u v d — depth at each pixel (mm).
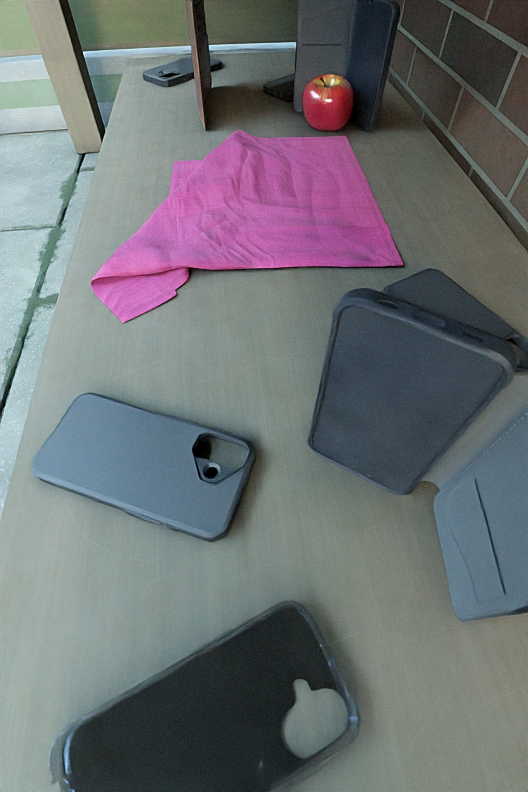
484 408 169
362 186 499
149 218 442
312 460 287
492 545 195
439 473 248
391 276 402
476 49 570
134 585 239
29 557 248
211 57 757
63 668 215
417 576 242
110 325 362
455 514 234
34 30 738
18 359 591
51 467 270
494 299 383
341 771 191
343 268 408
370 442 240
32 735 197
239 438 284
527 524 167
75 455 275
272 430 300
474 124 597
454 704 206
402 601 235
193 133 587
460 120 630
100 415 294
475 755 193
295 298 382
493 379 157
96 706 205
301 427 302
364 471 271
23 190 846
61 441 281
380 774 190
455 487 235
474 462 214
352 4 521
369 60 529
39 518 262
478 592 205
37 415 307
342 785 188
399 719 202
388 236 436
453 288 374
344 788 187
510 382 153
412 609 232
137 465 271
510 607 176
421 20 708
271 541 254
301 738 198
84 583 239
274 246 425
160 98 667
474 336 153
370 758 193
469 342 150
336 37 552
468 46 587
